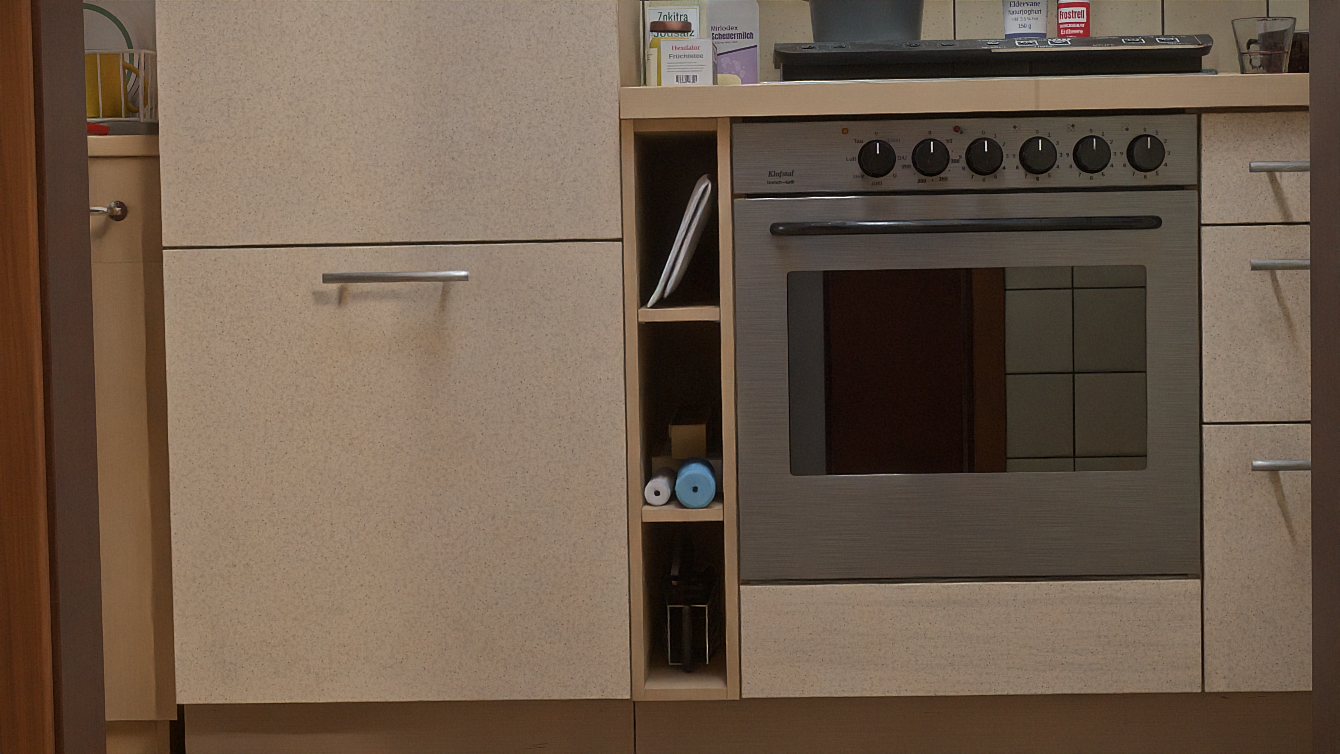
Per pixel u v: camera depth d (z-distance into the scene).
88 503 1.788
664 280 3.284
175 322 3.299
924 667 3.292
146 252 3.360
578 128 3.267
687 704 3.360
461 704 3.370
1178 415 3.262
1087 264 3.255
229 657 3.321
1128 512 3.272
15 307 1.684
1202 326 3.257
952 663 3.290
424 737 3.374
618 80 3.264
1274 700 3.334
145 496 3.379
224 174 3.286
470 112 3.271
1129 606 3.278
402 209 3.281
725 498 3.288
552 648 3.306
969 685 3.291
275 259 3.290
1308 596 3.270
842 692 3.297
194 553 3.315
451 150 3.274
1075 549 3.276
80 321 1.775
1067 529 3.275
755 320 3.274
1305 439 3.259
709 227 3.874
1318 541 1.766
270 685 3.321
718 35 3.775
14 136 1.677
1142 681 3.283
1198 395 3.261
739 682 3.322
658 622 3.780
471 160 3.274
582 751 3.368
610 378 3.284
